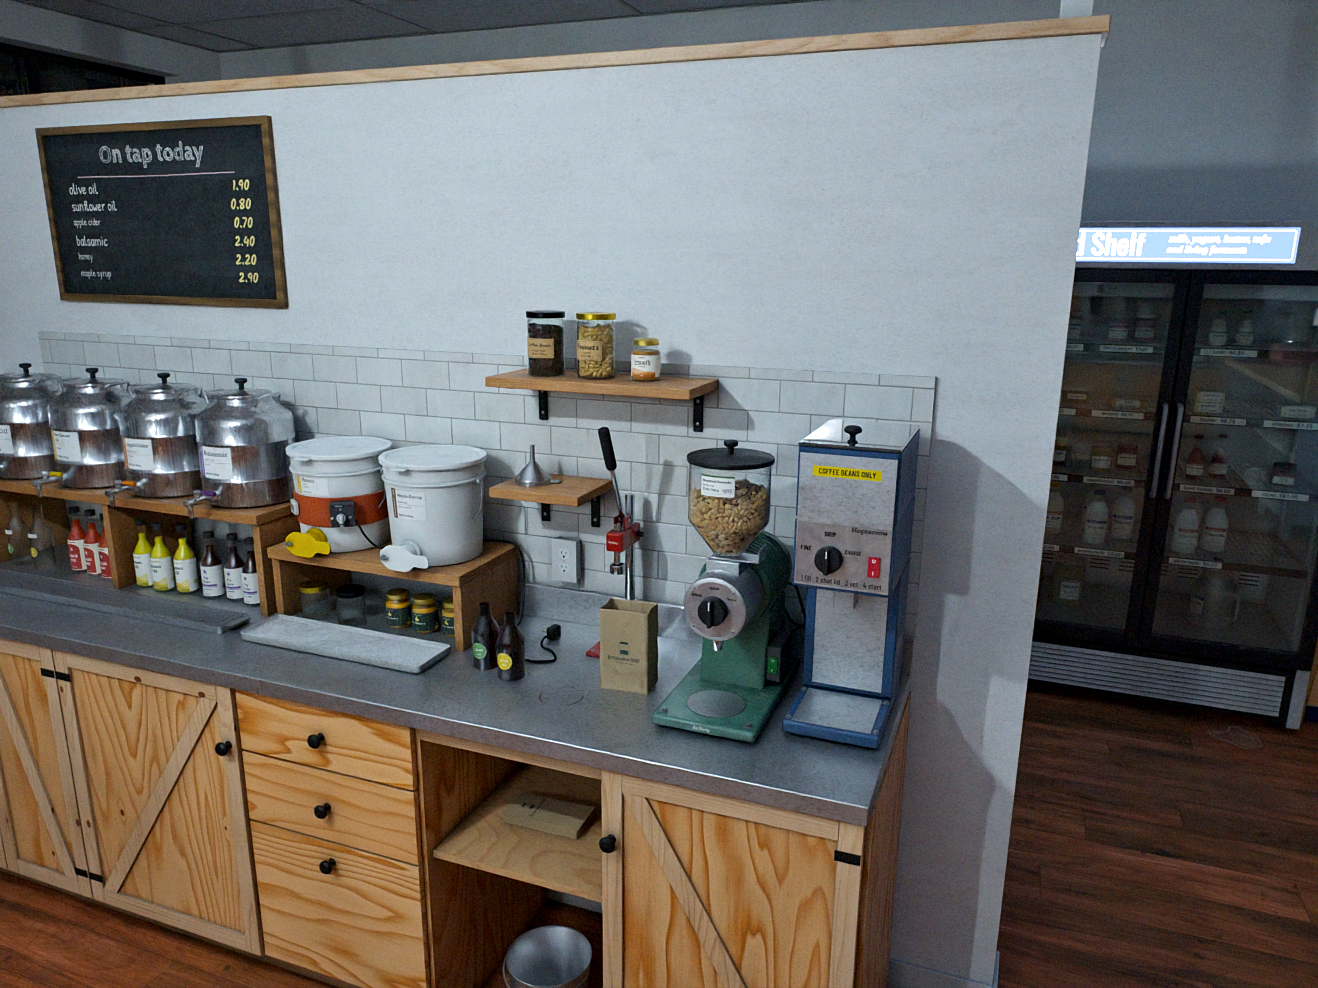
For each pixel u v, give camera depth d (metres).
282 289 2.617
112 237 2.809
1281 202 3.998
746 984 1.887
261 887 2.358
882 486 1.758
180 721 2.323
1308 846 3.078
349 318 2.581
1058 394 1.974
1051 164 1.880
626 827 1.905
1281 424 3.584
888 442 1.798
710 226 2.159
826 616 2.013
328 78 2.418
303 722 2.169
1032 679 4.129
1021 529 2.065
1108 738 3.764
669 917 1.918
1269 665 3.756
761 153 2.080
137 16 4.922
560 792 2.407
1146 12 4.016
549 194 2.284
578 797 2.385
